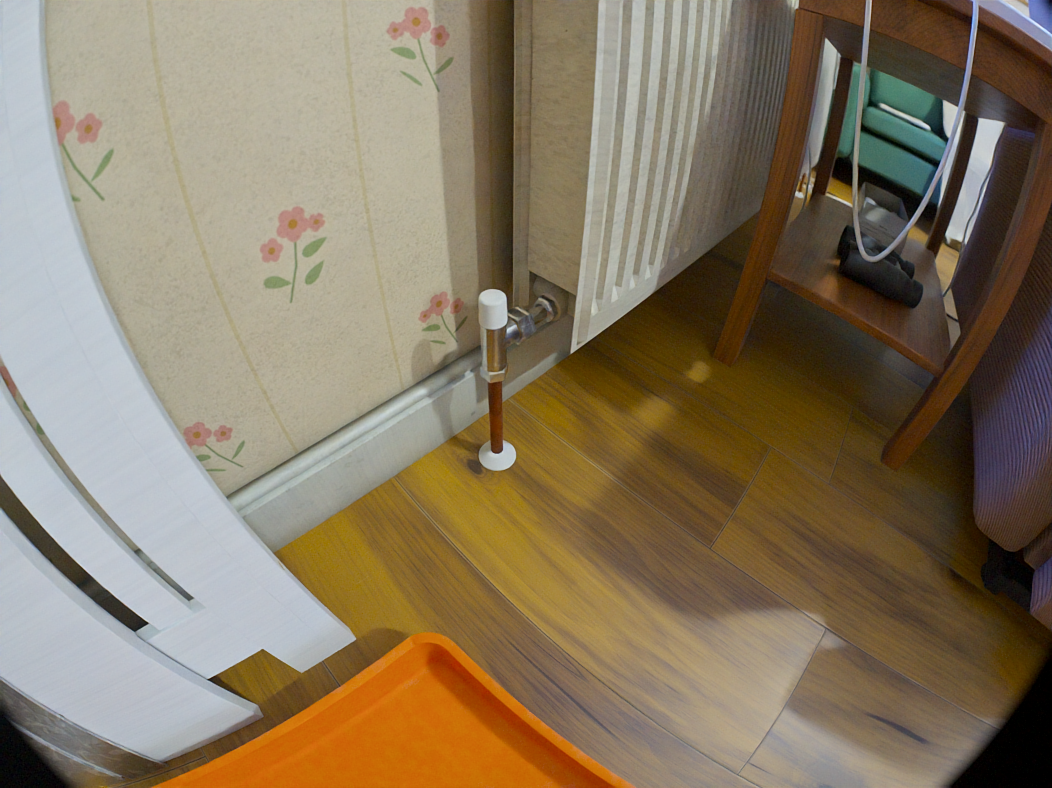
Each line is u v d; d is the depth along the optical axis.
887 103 1.422
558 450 0.511
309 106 0.249
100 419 0.145
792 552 0.375
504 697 0.244
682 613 0.342
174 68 0.169
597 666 0.309
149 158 0.185
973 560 0.278
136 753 0.131
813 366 0.613
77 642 0.116
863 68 0.263
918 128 1.107
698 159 0.423
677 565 0.385
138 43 0.142
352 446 0.412
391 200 0.336
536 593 0.371
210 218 0.236
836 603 0.313
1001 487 0.208
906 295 0.437
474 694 0.287
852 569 0.339
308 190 0.281
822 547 0.371
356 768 0.216
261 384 0.322
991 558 0.249
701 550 0.395
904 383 0.566
